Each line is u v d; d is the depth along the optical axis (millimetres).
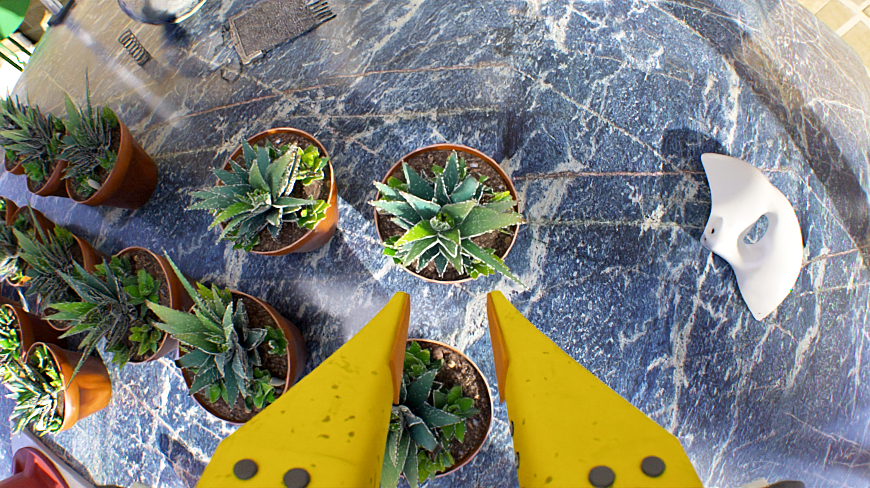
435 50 347
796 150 344
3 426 246
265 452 52
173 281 228
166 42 354
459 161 240
